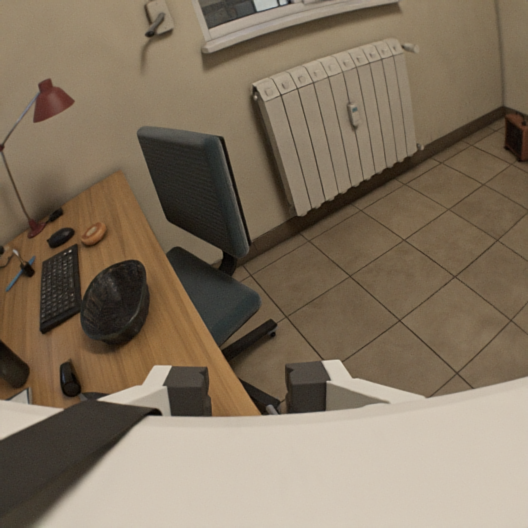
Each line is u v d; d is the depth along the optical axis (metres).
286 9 1.461
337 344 1.510
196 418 0.056
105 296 0.862
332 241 1.939
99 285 0.854
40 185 1.304
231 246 1.075
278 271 1.889
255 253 1.991
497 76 2.210
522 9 1.692
